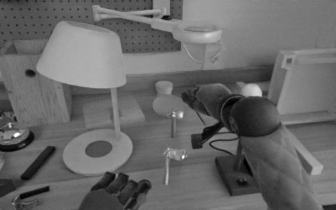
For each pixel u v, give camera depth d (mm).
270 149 361
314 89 875
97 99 985
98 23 933
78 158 715
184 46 994
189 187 656
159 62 1076
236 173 669
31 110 837
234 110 394
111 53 565
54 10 888
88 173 669
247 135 382
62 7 888
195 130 857
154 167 712
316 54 797
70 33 530
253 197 635
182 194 638
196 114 939
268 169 362
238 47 1105
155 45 1010
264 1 1025
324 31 1107
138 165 718
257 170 376
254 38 1097
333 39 1065
